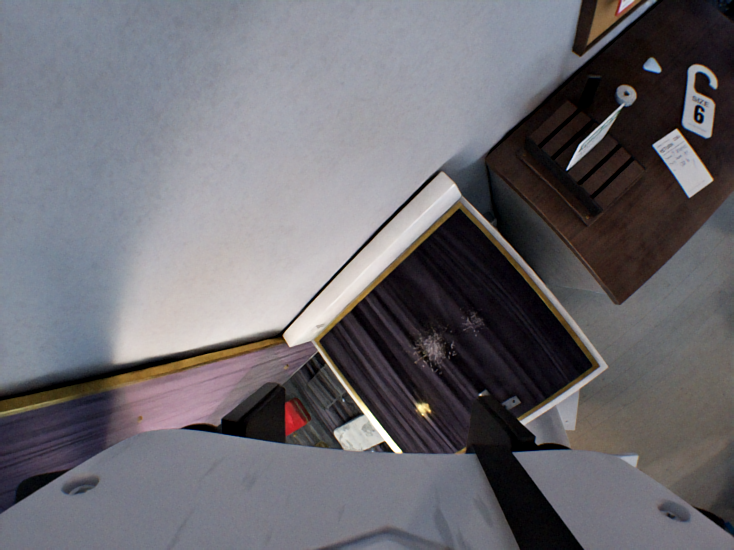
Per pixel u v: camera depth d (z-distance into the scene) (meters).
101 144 0.126
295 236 0.376
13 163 0.087
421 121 0.330
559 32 0.297
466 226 0.522
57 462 0.308
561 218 0.474
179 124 0.157
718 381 0.900
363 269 0.531
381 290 0.601
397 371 0.597
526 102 0.440
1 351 0.146
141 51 0.102
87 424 0.309
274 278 0.429
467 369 0.536
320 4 0.142
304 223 0.365
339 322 0.648
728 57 0.264
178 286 0.291
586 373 0.443
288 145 0.242
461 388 0.542
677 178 0.368
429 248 0.554
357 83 0.226
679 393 0.999
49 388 0.227
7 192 0.093
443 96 0.309
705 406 0.929
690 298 0.973
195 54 0.125
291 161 0.262
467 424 0.540
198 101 0.153
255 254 0.348
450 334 0.547
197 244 0.264
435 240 0.548
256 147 0.221
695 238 0.943
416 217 0.484
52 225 0.133
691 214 0.364
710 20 0.260
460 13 0.204
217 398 0.653
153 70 0.116
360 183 0.369
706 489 0.882
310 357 0.956
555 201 0.476
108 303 0.227
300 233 0.378
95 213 0.157
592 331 1.196
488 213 0.959
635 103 0.384
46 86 0.076
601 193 0.391
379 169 0.369
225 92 0.161
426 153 0.404
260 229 0.316
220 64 0.141
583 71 0.418
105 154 0.133
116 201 0.164
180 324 0.349
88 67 0.087
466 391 0.538
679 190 0.370
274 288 0.455
